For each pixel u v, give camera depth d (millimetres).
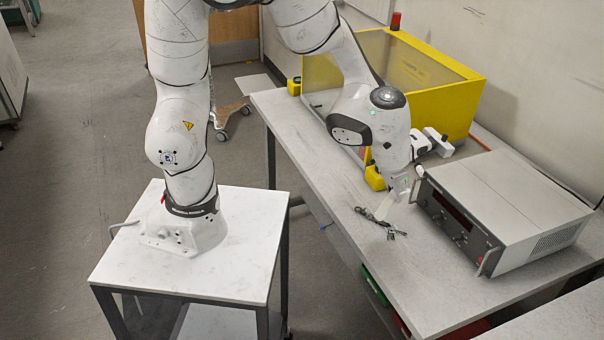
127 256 986
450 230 1080
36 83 3449
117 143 2790
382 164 886
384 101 783
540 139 1352
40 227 2167
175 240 998
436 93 1243
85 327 1727
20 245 2067
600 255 1068
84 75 3590
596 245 1095
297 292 1888
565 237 1034
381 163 885
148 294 936
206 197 934
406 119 800
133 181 2480
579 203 1032
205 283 931
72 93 3328
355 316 1798
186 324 1400
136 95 3328
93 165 2593
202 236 980
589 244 1097
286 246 1300
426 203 1141
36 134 2851
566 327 902
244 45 3791
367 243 1081
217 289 919
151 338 1692
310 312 1809
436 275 1005
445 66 1364
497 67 1442
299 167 1354
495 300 952
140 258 982
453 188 1066
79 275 1933
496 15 1396
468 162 1158
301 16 683
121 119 3033
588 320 917
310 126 1530
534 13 1268
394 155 854
